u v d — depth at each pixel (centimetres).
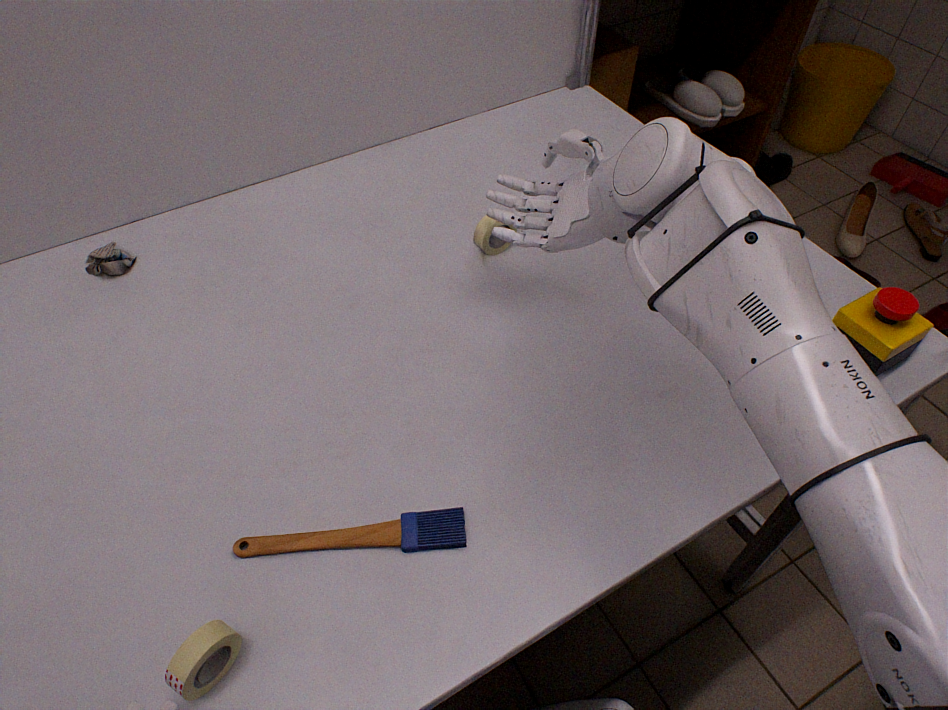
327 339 73.3
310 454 63.6
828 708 114.6
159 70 76.4
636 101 188.9
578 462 62.8
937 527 33.0
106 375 70.2
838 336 39.5
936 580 31.8
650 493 60.6
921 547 32.7
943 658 30.1
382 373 70.1
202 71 79.0
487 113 104.9
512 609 53.7
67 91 73.0
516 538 57.8
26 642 52.3
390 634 52.5
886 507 34.1
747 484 61.1
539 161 96.0
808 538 135.1
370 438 64.7
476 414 66.5
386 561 56.5
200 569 56.1
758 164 203.8
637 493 60.6
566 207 63.5
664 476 61.7
